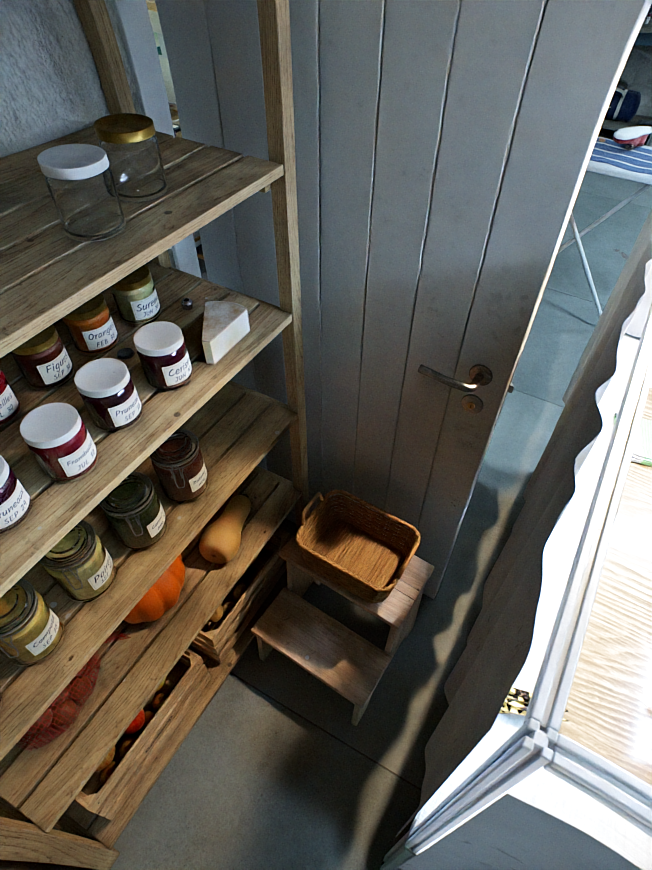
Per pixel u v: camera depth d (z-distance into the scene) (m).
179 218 0.773
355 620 1.876
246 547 1.486
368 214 1.056
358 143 0.972
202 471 1.141
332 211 1.094
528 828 0.366
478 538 2.112
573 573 0.437
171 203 0.803
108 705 1.209
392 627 1.477
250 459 1.256
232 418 1.341
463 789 0.529
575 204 4.103
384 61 0.860
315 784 1.549
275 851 1.445
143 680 1.247
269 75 0.821
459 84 0.826
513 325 1.048
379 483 1.633
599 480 0.516
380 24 0.830
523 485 2.294
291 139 0.900
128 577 1.050
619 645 1.088
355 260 1.143
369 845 1.460
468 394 1.217
